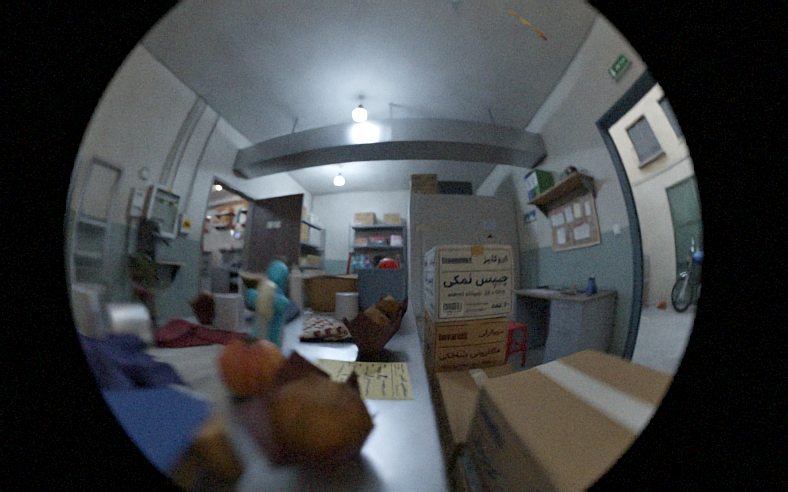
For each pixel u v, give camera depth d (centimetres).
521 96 140.5
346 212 455.6
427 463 8.1
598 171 90.1
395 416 14.9
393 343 37.8
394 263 67.7
